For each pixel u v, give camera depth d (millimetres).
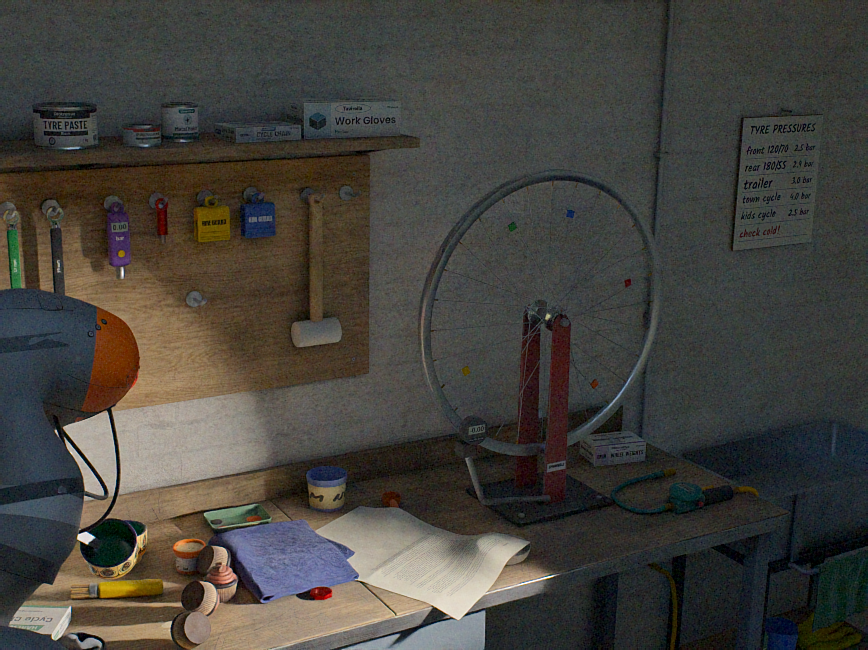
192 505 2646
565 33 2876
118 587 2272
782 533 3099
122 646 2112
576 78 2922
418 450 2914
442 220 2825
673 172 3142
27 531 1379
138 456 2581
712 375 3382
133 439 2566
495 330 2973
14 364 1419
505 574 2405
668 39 3010
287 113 2479
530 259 2977
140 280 2473
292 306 2659
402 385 2874
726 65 3149
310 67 2573
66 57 2319
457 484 2846
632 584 3414
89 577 2359
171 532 2563
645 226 2729
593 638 3386
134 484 2591
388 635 2262
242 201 2545
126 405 2520
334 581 2344
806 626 3547
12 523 1375
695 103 3126
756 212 3307
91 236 2402
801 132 3323
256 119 2540
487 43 2776
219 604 2264
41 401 1448
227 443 2679
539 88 2875
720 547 3227
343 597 2300
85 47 2333
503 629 3211
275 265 2616
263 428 2715
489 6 2756
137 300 2480
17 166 2089
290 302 2654
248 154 2294
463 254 2876
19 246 2337
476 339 2951
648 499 2782
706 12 3075
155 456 2600
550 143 2927
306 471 2771
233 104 2507
